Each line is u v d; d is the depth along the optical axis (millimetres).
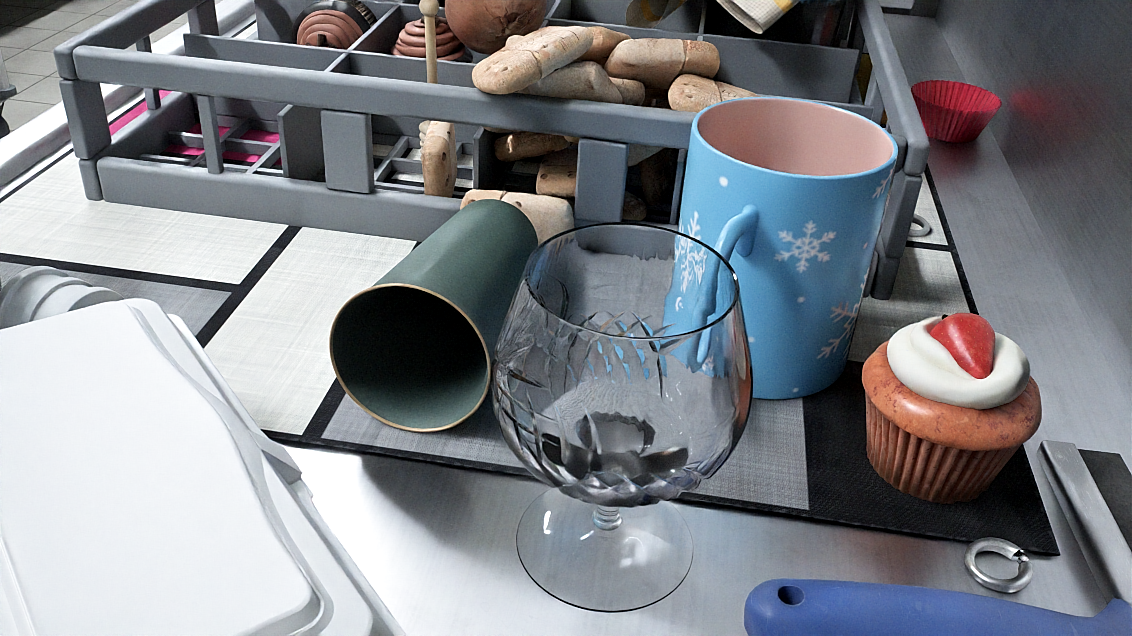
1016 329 575
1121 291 546
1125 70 579
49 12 3655
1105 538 422
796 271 462
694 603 395
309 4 807
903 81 617
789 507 440
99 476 316
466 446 462
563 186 597
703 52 582
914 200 554
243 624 272
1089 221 602
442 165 608
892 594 372
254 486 321
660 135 557
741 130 521
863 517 437
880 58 663
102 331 381
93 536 295
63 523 299
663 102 623
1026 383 424
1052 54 705
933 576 414
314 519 350
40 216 619
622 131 559
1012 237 670
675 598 396
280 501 322
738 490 447
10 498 306
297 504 324
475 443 464
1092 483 451
